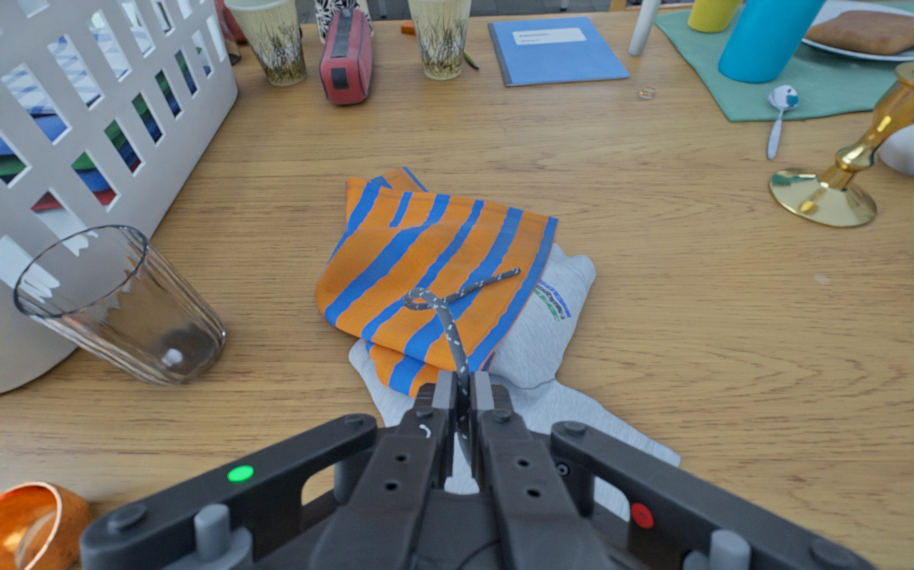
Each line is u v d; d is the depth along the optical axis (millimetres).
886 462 225
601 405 252
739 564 61
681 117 451
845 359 264
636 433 234
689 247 330
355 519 56
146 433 254
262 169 424
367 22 564
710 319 287
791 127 430
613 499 215
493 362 247
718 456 231
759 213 351
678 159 404
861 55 476
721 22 566
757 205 357
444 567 58
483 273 295
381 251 279
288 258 342
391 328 250
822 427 238
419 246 294
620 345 277
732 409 247
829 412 243
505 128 453
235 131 474
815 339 274
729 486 221
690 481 78
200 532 66
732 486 221
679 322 287
